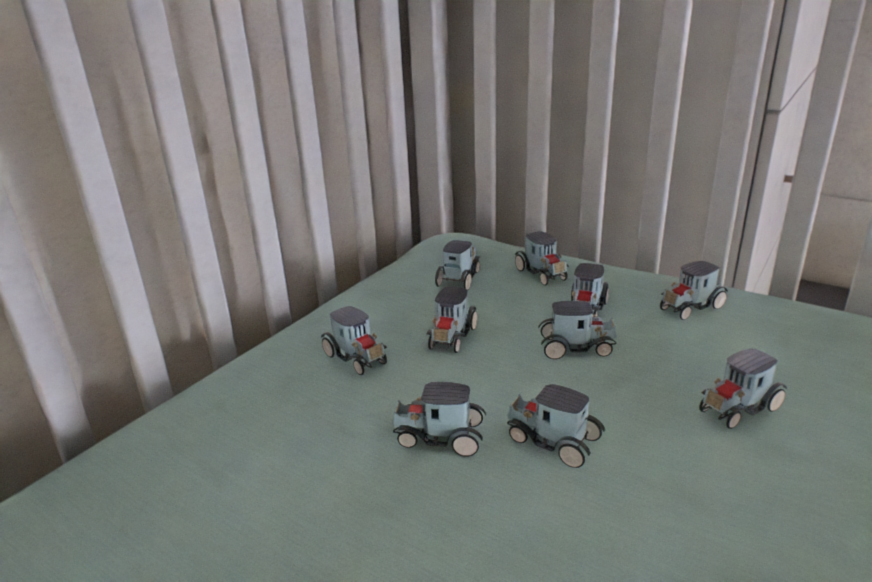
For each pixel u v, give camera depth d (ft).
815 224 5.370
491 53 2.861
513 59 3.012
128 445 1.776
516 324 2.308
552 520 1.508
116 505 1.599
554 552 1.427
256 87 2.504
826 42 2.186
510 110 3.125
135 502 1.608
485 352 2.154
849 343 2.100
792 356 2.058
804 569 1.358
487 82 2.925
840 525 1.461
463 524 1.508
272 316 2.536
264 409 1.923
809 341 2.127
